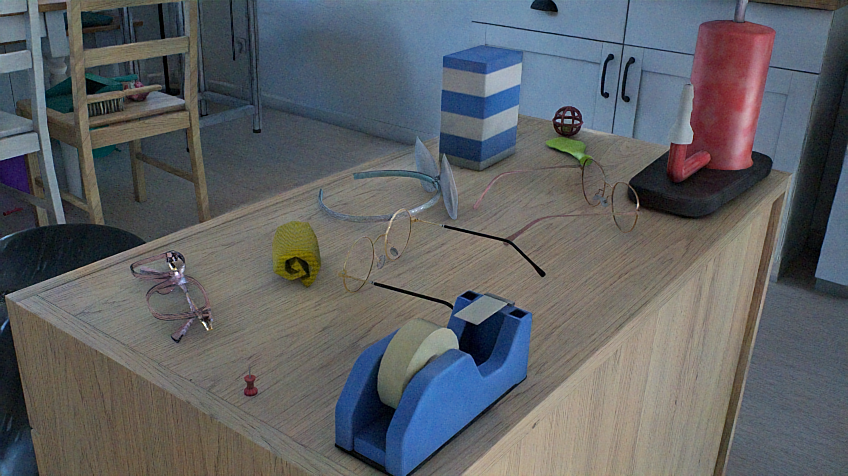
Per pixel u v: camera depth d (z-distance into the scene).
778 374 2.190
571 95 2.865
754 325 1.099
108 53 2.442
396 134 3.937
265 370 0.592
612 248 0.803
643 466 0.877
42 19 2.801
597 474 0.754
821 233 2.897
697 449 1.072
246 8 3.767
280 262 0.690
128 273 0.724
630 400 0.774
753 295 1.088
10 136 2.591
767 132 2.505
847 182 2.429
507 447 0.540
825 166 2.830
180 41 2.611
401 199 0.905
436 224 0.771
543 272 0.738
